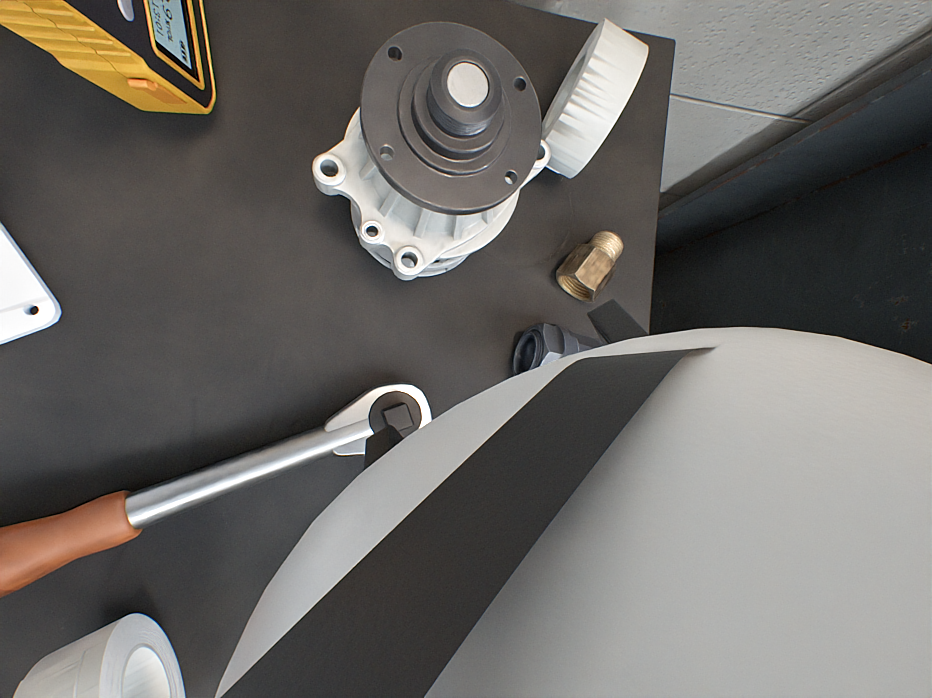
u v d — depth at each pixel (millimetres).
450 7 323
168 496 257
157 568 274
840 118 509
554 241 330
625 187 342
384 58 199
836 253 607
